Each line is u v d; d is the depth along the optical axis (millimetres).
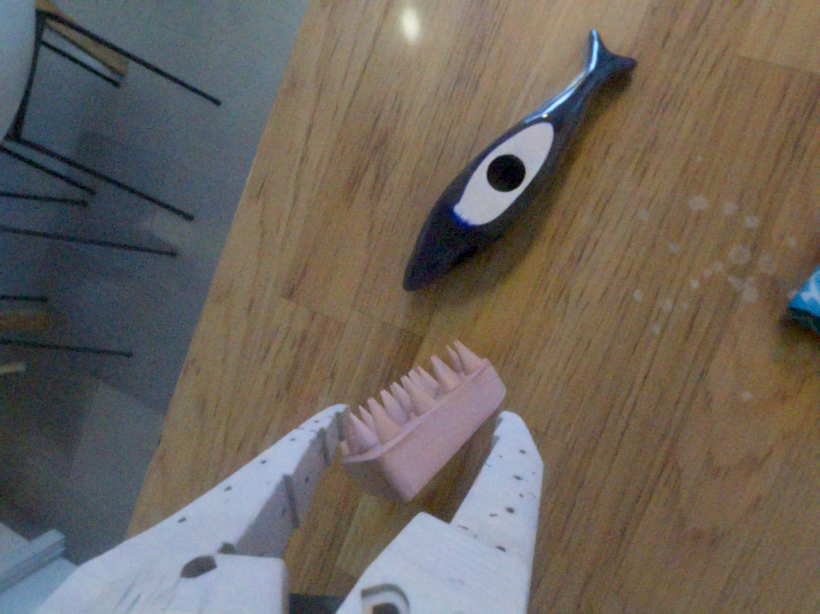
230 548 61
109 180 1000
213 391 196
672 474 154
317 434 97
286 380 188
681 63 153
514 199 143
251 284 192
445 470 172
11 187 1397
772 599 147
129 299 1291
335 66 183
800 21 145
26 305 1381
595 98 160
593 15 160
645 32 156
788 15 146
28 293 1379
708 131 151
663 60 155
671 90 154
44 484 1363
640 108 156
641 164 156
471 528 63
